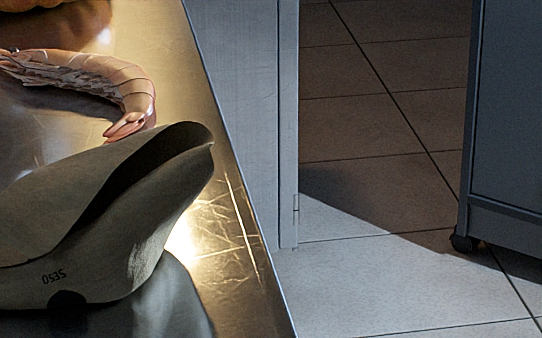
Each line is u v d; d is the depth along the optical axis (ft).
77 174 1.675
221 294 1.692
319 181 8.125
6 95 2.289
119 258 1.633
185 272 1.742
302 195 7.958
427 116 9.001
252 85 5.940
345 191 8.001
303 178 8.164
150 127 2.161
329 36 10.415
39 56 2.312
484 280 7.047
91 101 2.261
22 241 1.619
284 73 5.948
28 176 1.711
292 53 5.907
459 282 7.031
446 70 9.756
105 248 1.624
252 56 5.872
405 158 8.409
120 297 1.668
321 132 8.776
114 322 1.634
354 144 8.603
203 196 1.939
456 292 6.940
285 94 5.999
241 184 1.972
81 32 2.570
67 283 1.624
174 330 1.617
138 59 2.436
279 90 5.988
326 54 10.062
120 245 1.629
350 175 8.196
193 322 1.633
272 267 1.755
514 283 7.015
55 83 2.294
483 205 6.961
